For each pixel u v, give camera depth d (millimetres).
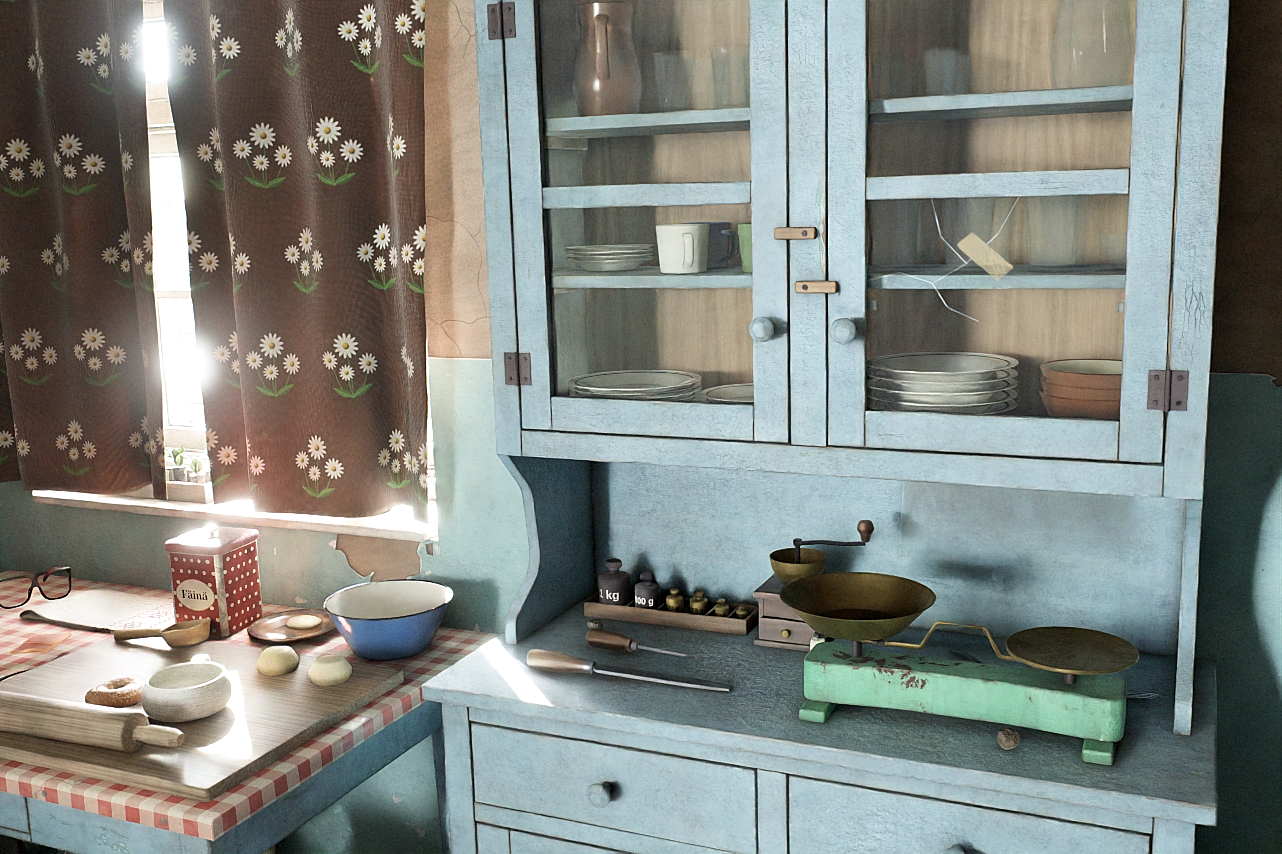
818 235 1636
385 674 2025
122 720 1744
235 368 2425
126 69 2344
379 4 2140
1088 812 1452
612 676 1802
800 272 1654
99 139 2456
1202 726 1580
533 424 1861
